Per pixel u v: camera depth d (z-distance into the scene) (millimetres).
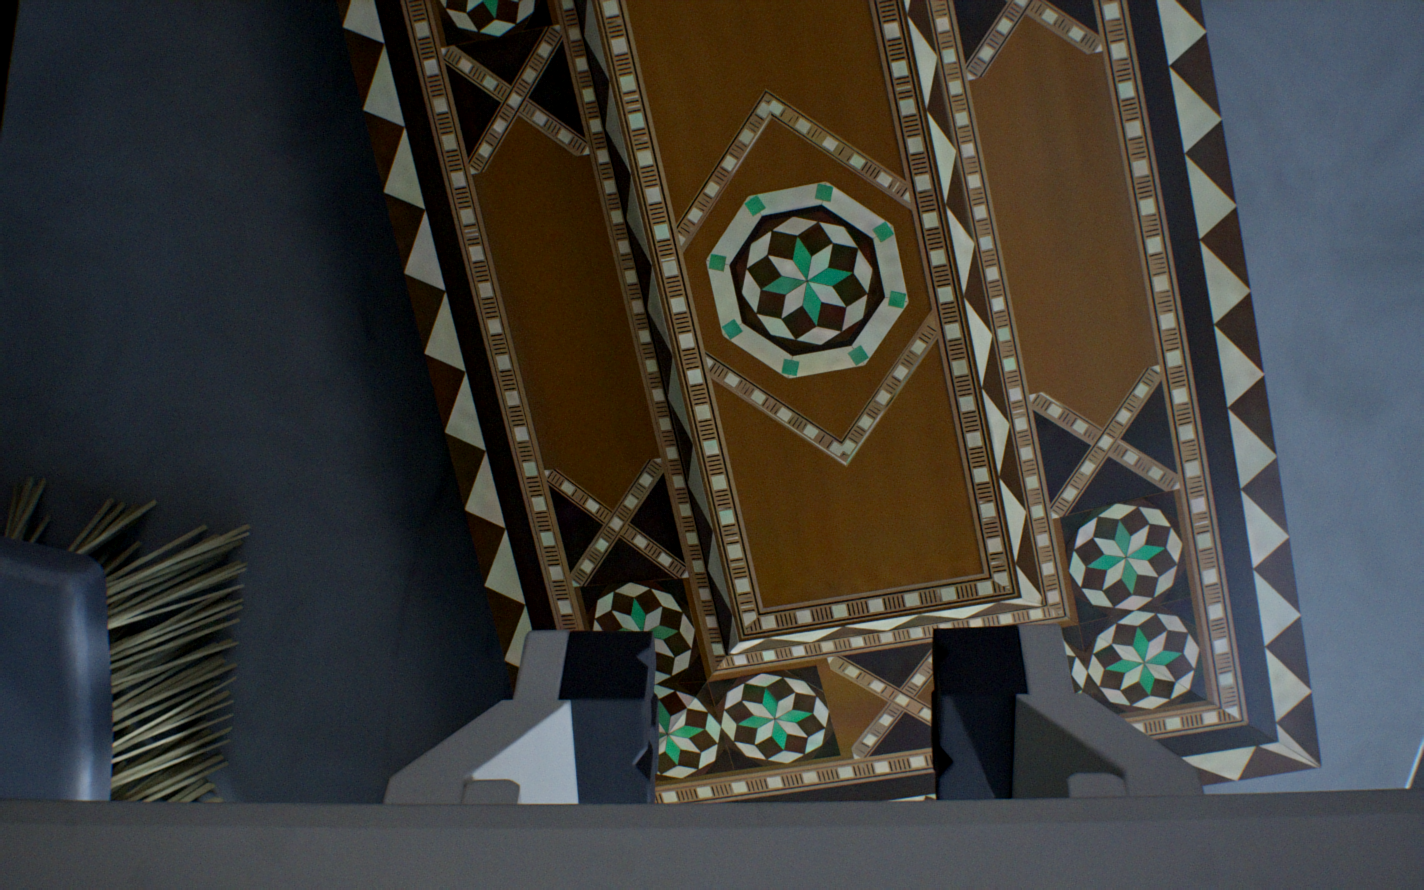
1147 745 235
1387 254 420
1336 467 433
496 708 247
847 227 355
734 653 382
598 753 252
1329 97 413
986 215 356
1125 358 364
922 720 387
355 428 460
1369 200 417
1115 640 376
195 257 454
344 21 371
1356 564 438
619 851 208
